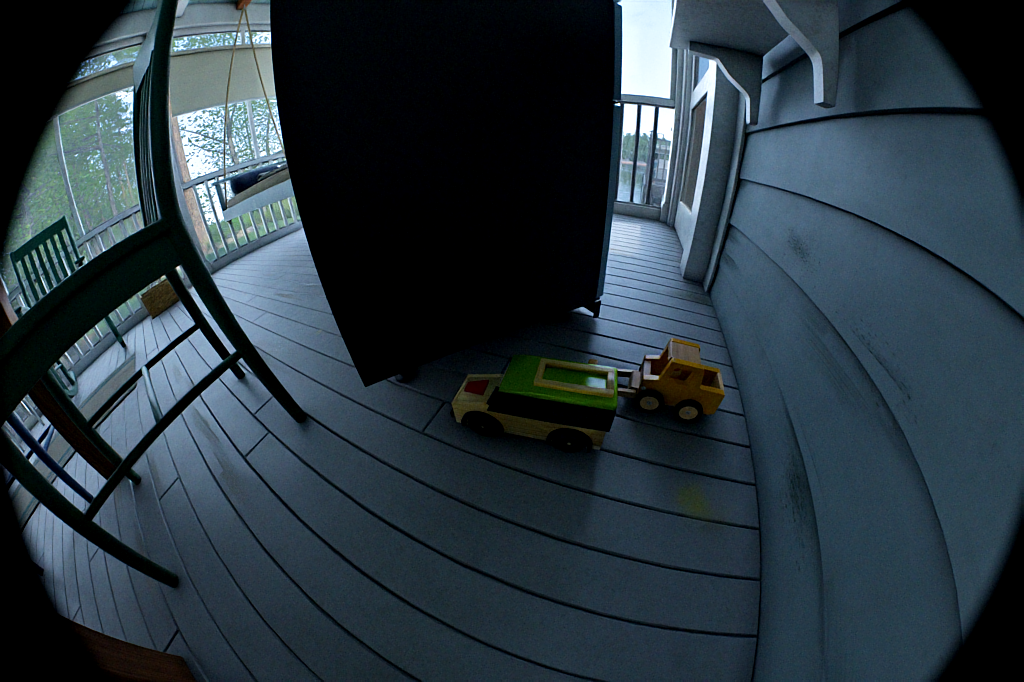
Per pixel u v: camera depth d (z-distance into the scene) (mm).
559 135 423
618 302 848
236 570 248
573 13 279
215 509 315
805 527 223
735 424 473
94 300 108
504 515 375
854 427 193
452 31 241
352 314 414
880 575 87
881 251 164
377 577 293
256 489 366
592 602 275
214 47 706
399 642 230
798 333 352
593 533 349
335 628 228
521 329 738
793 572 205
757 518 324
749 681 148
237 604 208
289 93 195
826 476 216
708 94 643
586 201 536
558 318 759
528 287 583
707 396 446
